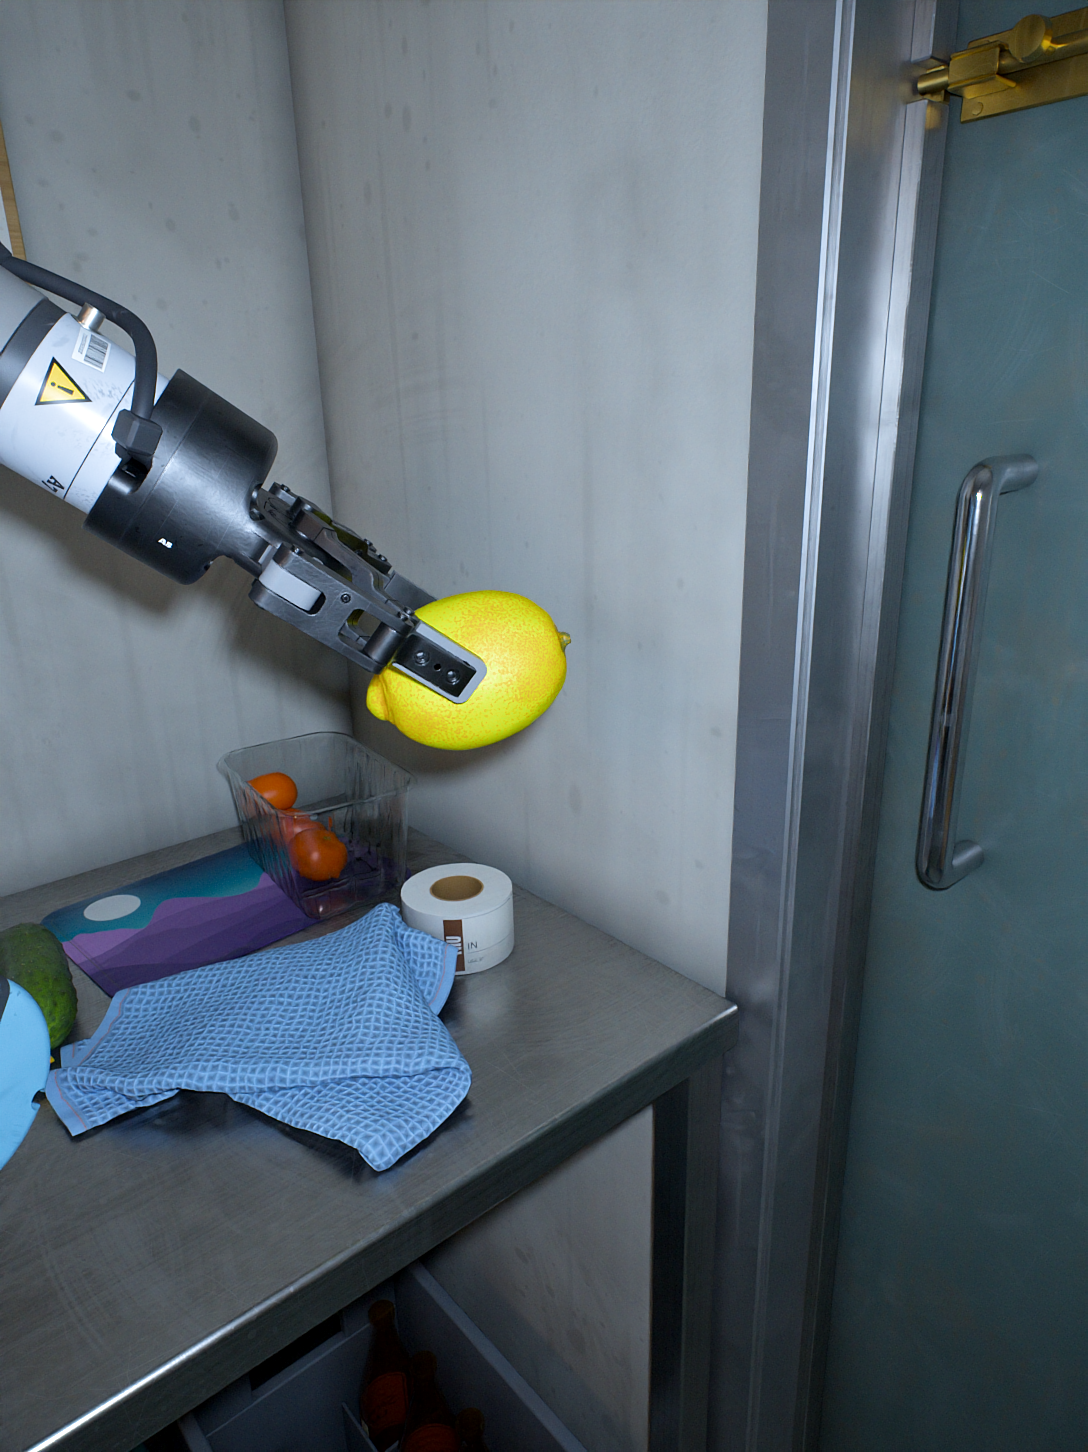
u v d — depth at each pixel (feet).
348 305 2.870
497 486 2.538
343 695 3.431
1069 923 1.920
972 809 2.021
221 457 1.210
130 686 2.936
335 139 2.723
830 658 1.965
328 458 3.170
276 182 2.865
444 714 1.428
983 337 1.783
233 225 2.815
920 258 1.775
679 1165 2.345
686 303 1.944
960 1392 2.415
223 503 1.215
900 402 1.844
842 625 1.965
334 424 3.091
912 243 1.752
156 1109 1.939
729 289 1.860
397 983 2.125
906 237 1.756
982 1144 2.195
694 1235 2.414
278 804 2.853
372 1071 1.904
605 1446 3.319
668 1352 2.574
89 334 1.174
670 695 2.237
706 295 1.903
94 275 2.613
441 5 2.275
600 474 2.241
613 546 2.264
